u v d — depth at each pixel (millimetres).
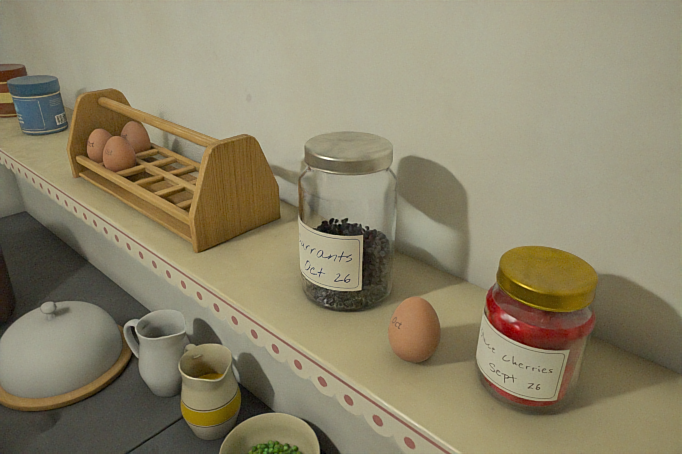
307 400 852
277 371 888
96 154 751
